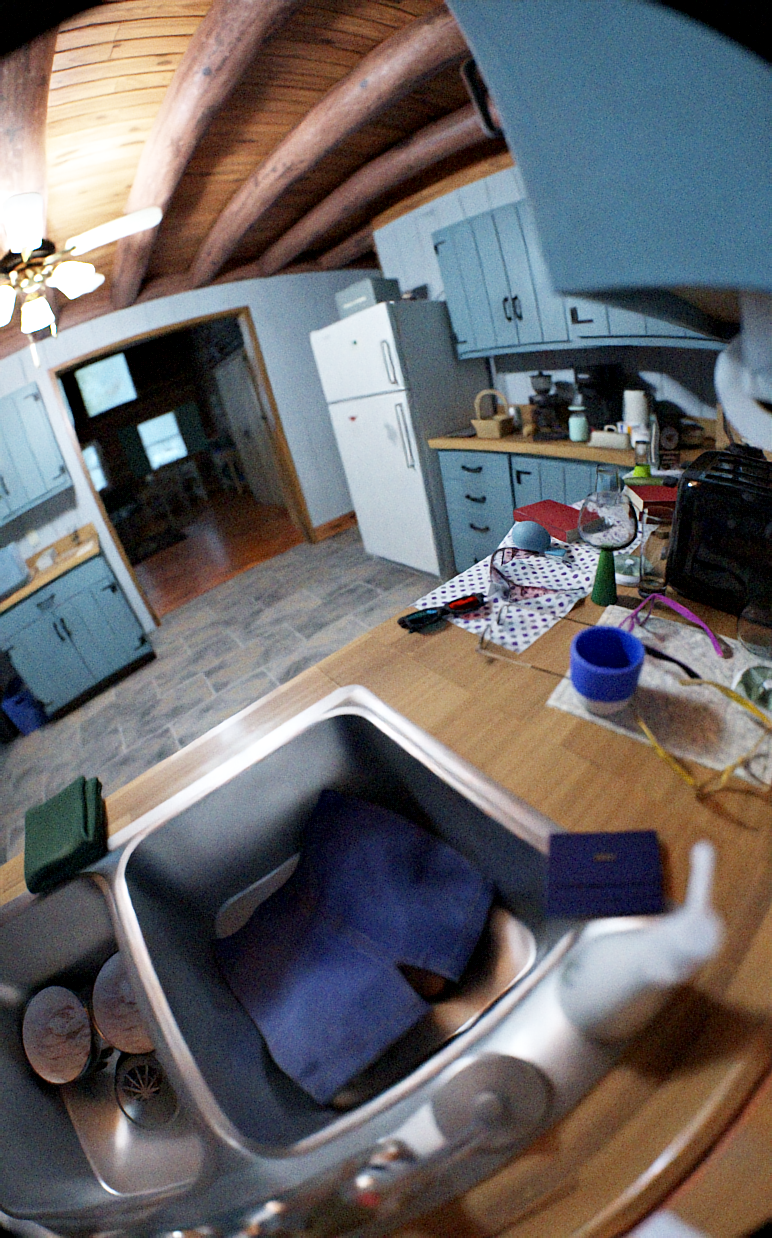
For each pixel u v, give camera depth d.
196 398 7.378
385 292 1.857
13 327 1.531
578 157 0.115
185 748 0.526
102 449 6.626
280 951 0.407
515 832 0.339
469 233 1.339
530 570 0.701
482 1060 0.183
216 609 3.070
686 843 0.279
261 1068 0.260
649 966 0.124
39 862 0.350
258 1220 0.070
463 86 0.594
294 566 3.389
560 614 0.587
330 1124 0.192
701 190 0.084
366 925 0.404
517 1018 0.209
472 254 1.415
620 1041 0.169
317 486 3.538
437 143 0.945
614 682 0.375
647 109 0.060
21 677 2.022
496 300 1.512
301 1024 0.300
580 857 0.295
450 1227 0.075
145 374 6.504
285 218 1.774
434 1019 0.341
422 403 1.929
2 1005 0.272
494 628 0.595
